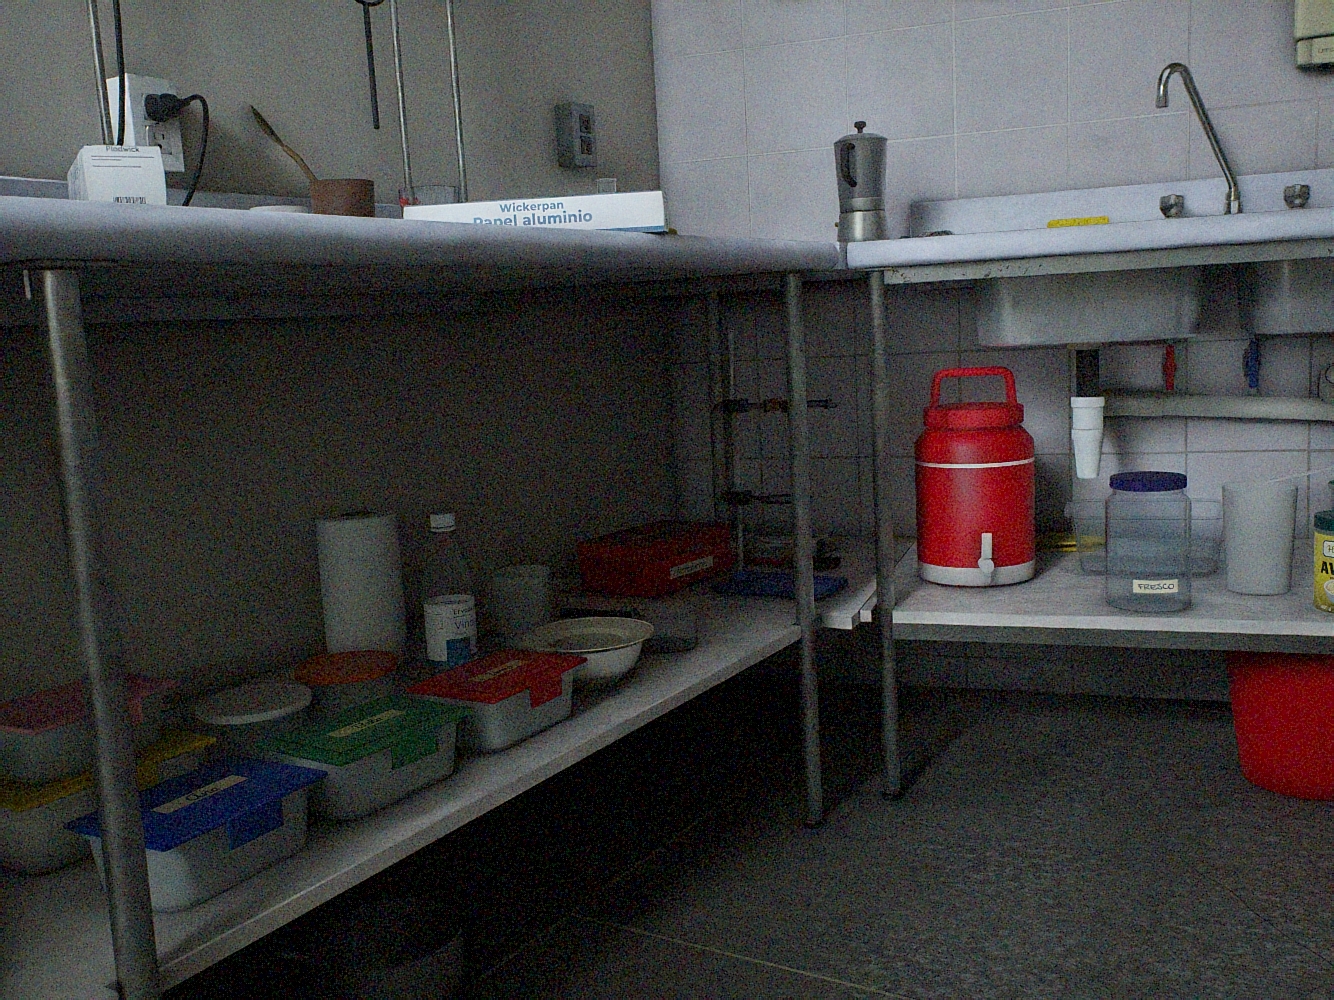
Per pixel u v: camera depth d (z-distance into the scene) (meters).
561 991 1.537
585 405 2.485
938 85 2.485
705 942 1.637
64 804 1.170
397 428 2.044
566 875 1.857
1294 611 1.867
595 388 2.513
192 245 0.929
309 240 1.019
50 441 1.542
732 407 2.168
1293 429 2.375
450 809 1.268
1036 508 2.546
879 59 2.513
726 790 2.154
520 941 1.667
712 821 2.025
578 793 2.176
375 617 1.793
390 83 2.010
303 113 1.862
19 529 1.513
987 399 2.545
